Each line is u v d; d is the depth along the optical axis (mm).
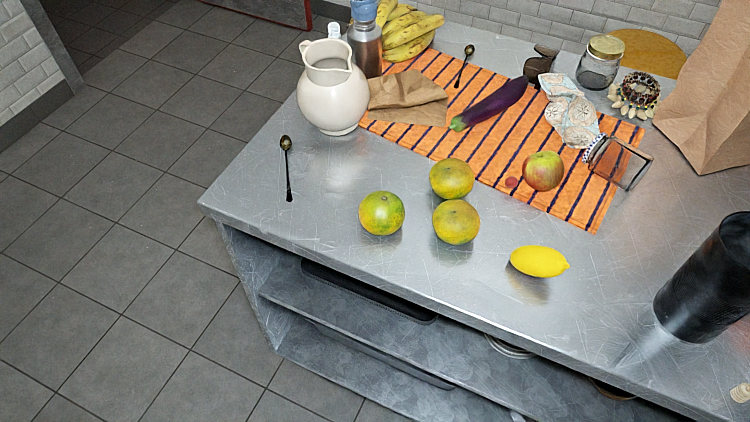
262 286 1253
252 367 1649
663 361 736
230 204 914
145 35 2784
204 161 2206
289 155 988
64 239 1956
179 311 1770
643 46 2051
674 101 977
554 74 1088
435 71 1141
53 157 2222
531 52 1192
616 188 931
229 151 2243
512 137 1013
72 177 2150
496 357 1143
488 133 1019
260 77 2559
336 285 1212
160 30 2813
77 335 1715
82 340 1704
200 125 2345
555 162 880
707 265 652
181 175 2157
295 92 1103
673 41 2173
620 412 1069
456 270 830
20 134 2289
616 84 1098
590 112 1023
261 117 2378
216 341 1703
